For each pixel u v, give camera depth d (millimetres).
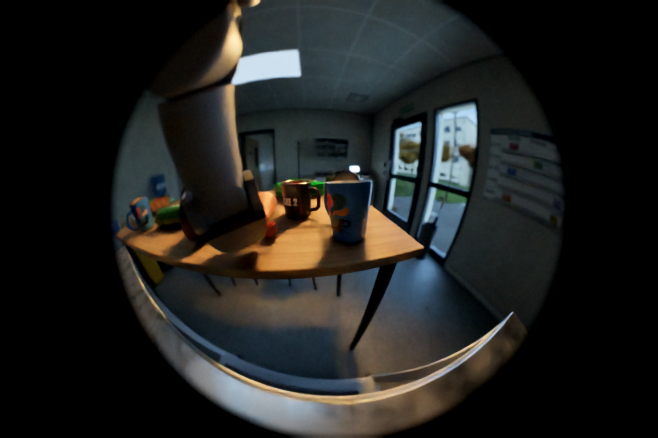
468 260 907
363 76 1301
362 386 248
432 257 1448
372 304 307
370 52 804
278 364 406
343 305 924
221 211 95
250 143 2915
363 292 1053
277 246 205
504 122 380
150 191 570
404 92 1527
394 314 806
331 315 831
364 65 1055
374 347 567
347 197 185
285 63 945
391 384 288
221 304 690
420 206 1709
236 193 100
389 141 2346
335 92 1820
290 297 958
